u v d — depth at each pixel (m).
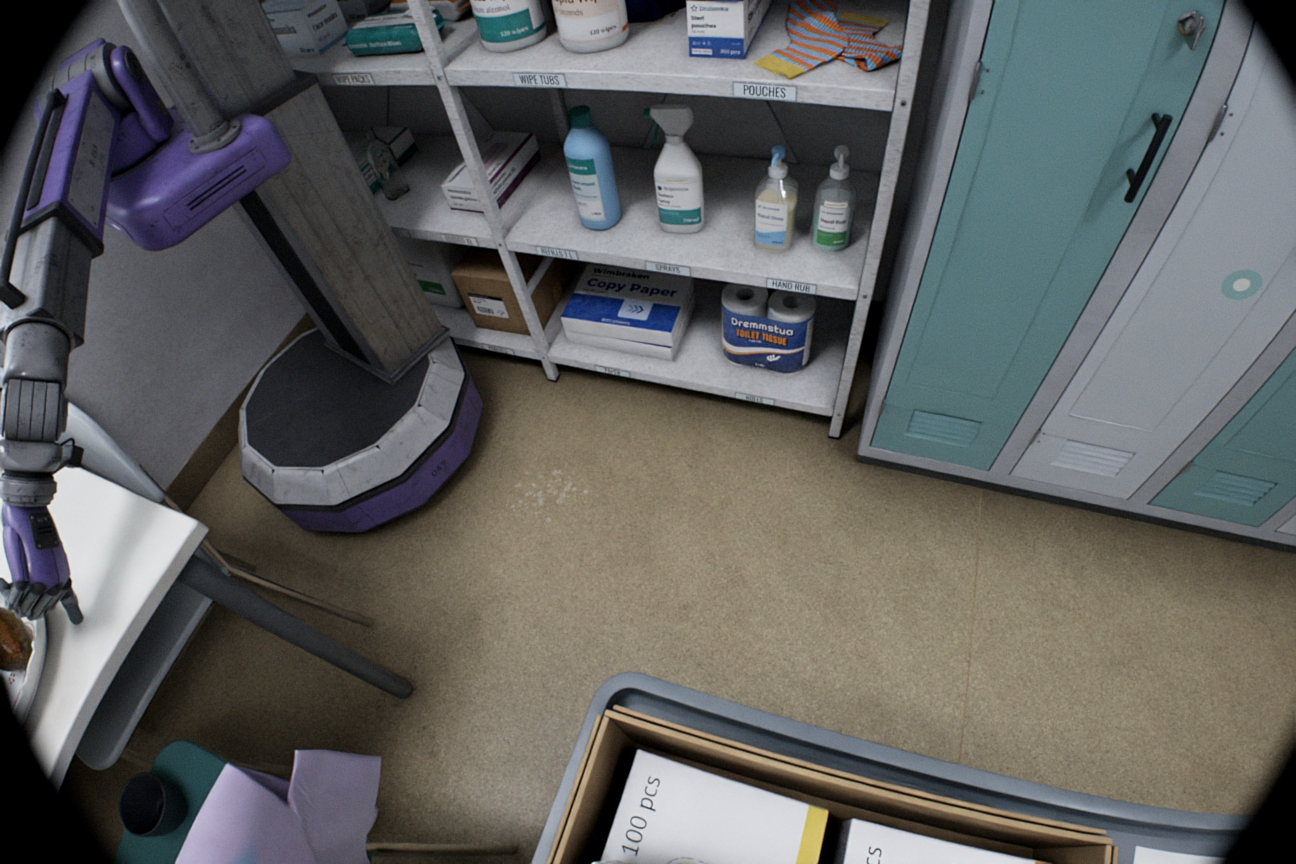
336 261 1.210
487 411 1.710
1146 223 0.774
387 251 1.305
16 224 0.590
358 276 1.269
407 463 1.392
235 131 0.878
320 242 1.163
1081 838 0.300
